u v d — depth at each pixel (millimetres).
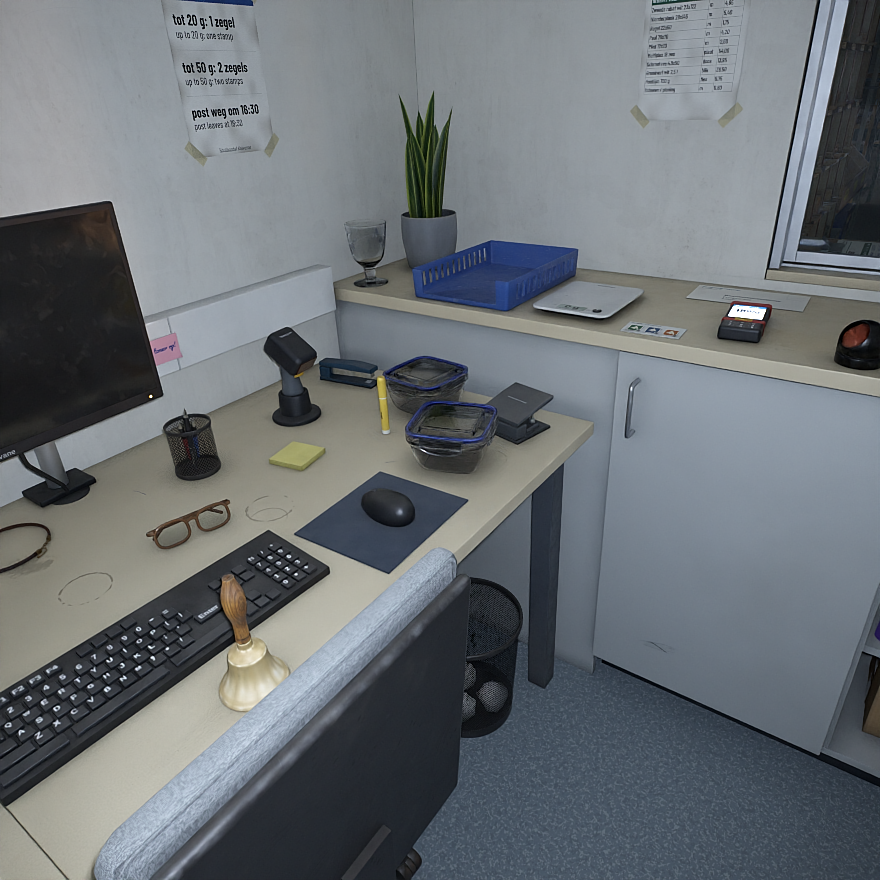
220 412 1454
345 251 1686
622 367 1271
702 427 1227
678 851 1301
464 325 1474
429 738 777
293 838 580
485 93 1652
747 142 1367
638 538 1415
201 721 734
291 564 949
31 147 1055
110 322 1022
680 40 1359
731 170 1405
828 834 1318
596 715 1588
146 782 671
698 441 1243
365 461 1235
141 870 465
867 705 1423
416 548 992
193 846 476
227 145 1335
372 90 1626
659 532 1378
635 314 1340
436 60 1691
